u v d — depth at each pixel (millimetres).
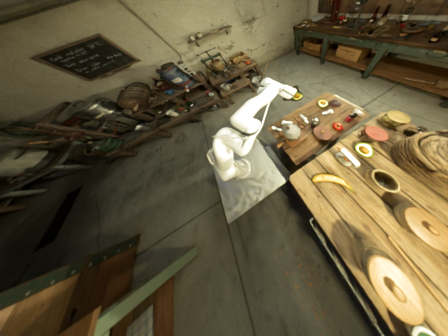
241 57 2185
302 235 935
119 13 1344
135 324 739
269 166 792
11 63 1235
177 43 1795
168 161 1704
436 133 474
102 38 1397
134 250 1107
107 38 1430
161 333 699
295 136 678
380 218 476
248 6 1906
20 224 1600
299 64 2556
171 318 725
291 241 928
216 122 1994
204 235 1075
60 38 1273
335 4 1722
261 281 838
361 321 670
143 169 1716
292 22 2491
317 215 523
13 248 1409
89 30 1327
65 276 799
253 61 2110
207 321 785
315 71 2264
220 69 1947
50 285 748
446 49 1007
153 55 1757
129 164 1842
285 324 716
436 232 369
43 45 1254
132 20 1426
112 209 1437
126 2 1314
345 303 715
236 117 520
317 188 585
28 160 1582
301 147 797
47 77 1416
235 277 877
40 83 1423
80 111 1426
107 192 1608
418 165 469
